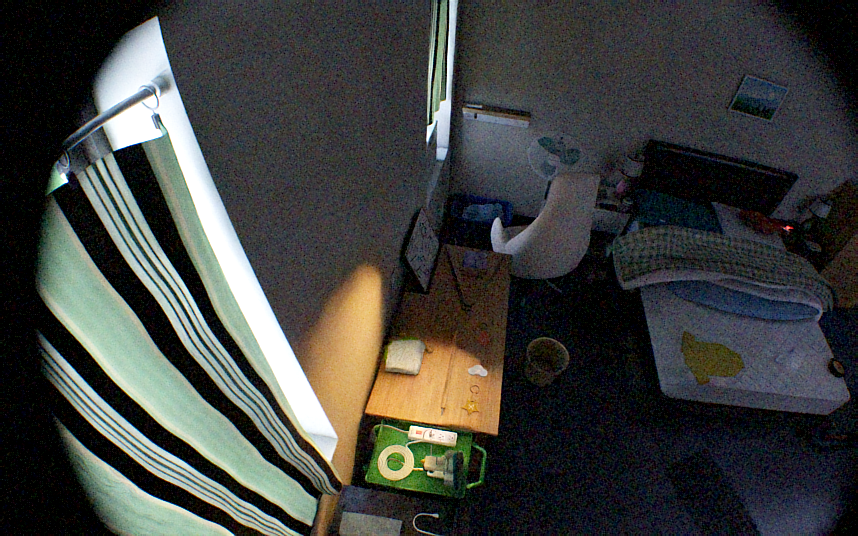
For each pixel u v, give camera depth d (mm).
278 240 771
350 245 1209
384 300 1786
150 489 491
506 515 2085
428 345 1924
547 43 2591
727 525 2092
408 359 1789
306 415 1249
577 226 2377
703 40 2392
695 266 2493
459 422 1674
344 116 985
